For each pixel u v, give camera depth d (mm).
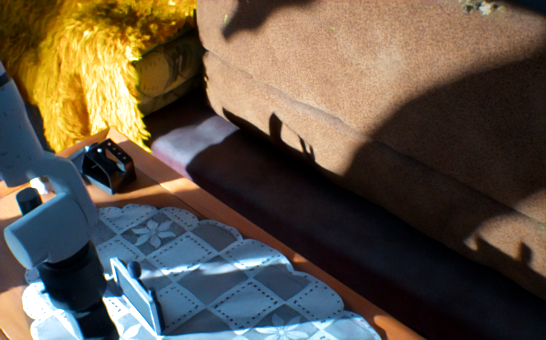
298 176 1962
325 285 1472
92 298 1098
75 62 2150
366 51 1604
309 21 1702
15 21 2664
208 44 2030
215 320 1423
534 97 1351
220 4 1926
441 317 1603
